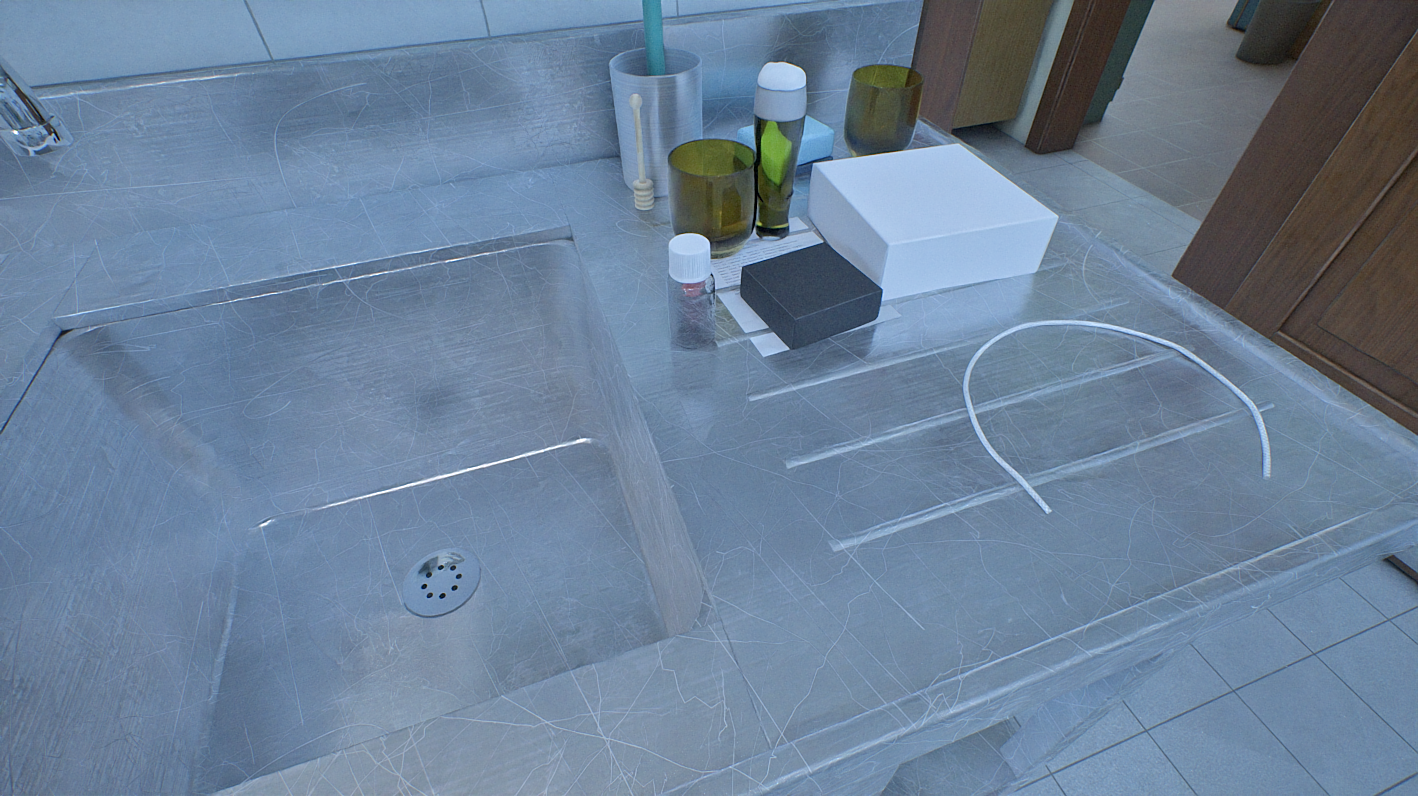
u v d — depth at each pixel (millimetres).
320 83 600
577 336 711
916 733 290
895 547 364
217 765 560
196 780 551
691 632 330
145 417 602
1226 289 1513
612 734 295
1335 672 1161
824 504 386
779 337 496
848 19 725
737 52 709
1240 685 1147
